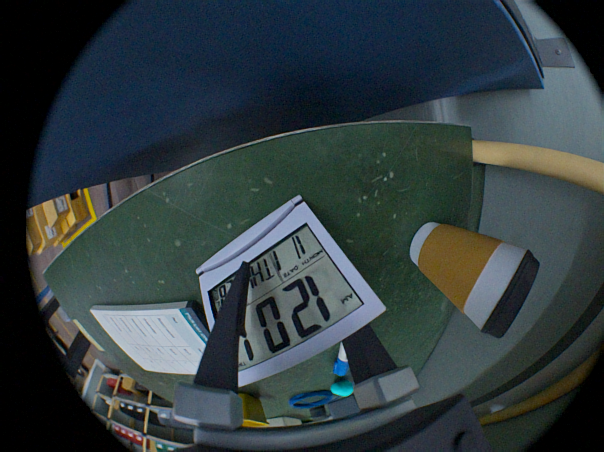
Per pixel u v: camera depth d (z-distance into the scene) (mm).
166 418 473
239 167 84
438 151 128
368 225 125
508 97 102
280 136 87
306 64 84
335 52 73
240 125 191
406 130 111
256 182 90
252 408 139
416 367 385
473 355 243
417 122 113
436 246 117
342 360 161
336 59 83
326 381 203
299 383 181
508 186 153
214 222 88
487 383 184
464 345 273
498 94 113
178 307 87
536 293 121
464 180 155
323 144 96
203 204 83
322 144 96
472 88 121
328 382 207
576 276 59
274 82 100
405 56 78
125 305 71
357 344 55
